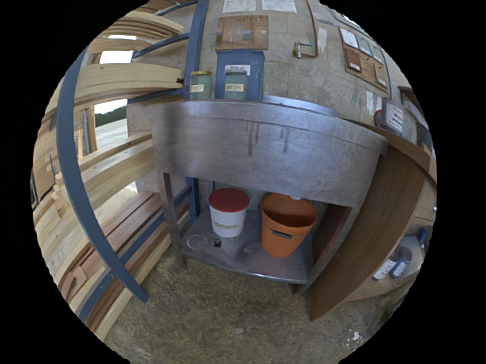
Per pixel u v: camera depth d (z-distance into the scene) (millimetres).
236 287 759
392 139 246
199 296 688
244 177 427
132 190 1541
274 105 318
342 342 305
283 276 626
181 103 370
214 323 552
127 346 261
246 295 714
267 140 366
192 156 442
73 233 803
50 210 242
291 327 514
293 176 387
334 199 378
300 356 326
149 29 382
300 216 790
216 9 480
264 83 715
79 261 475
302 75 631
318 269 534
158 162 507
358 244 433
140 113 992
